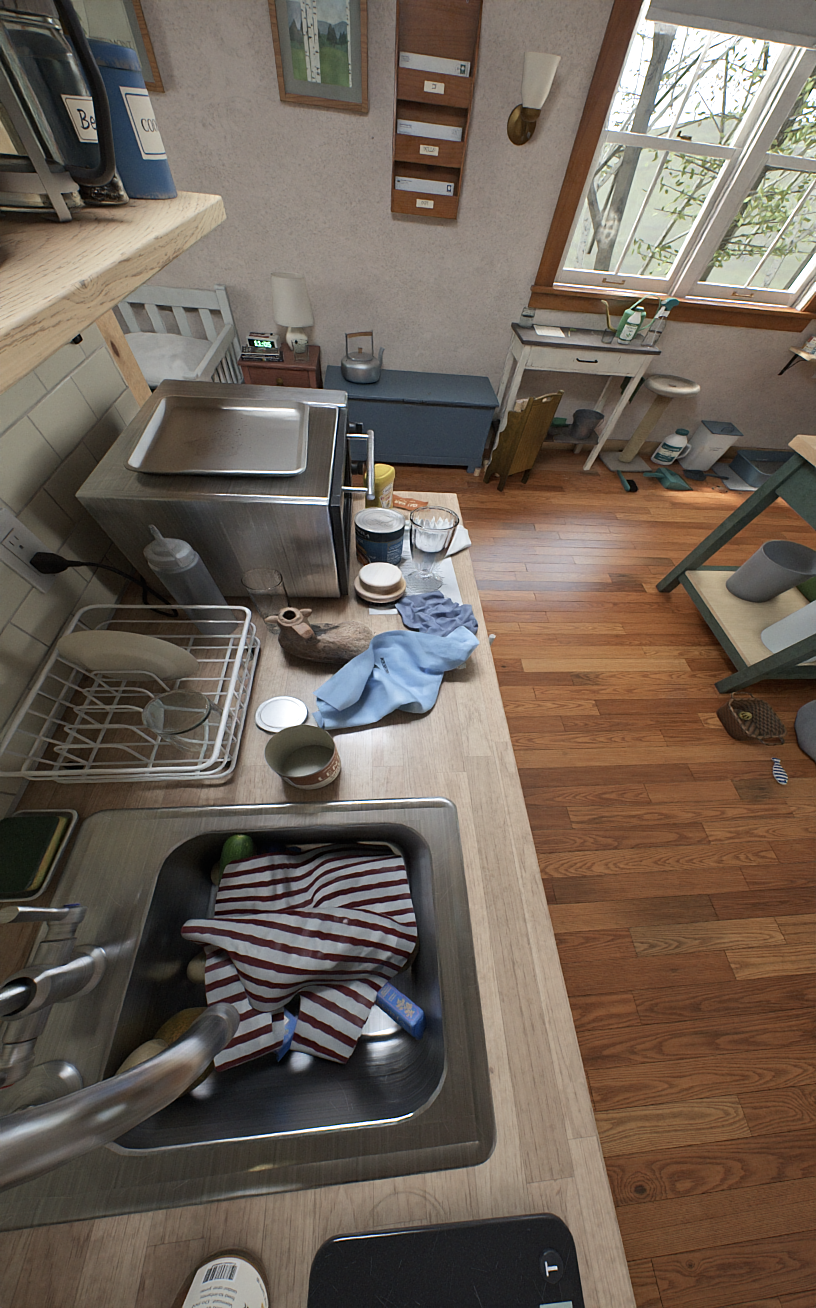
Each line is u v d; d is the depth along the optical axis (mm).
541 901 489
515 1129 376
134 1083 181
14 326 224
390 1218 340
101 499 515
